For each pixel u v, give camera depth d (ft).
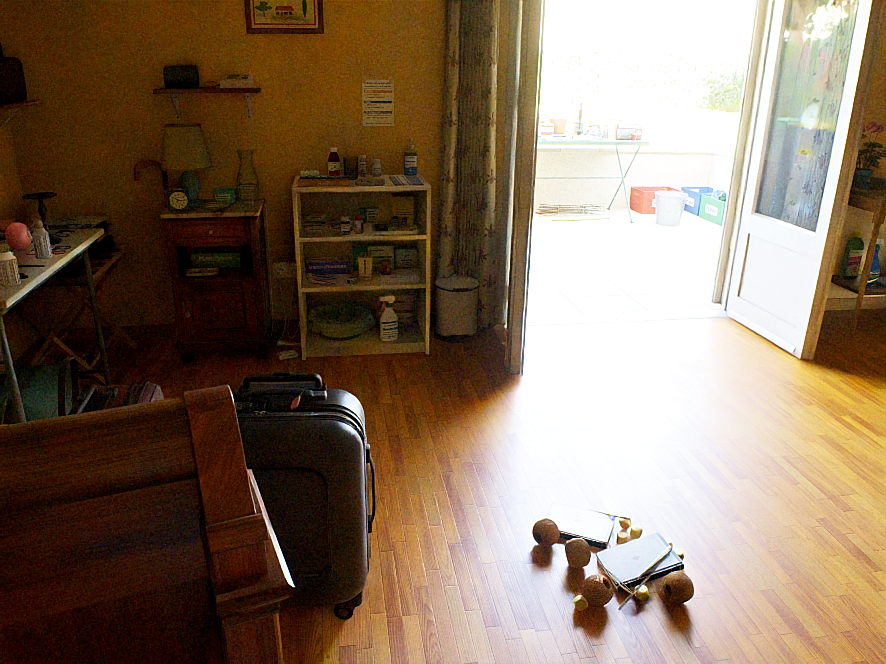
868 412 9.070
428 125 10.675
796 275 10.713
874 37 8.945
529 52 8.431
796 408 9.169
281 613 5.611
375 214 10.753
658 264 15.933
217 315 10.127
